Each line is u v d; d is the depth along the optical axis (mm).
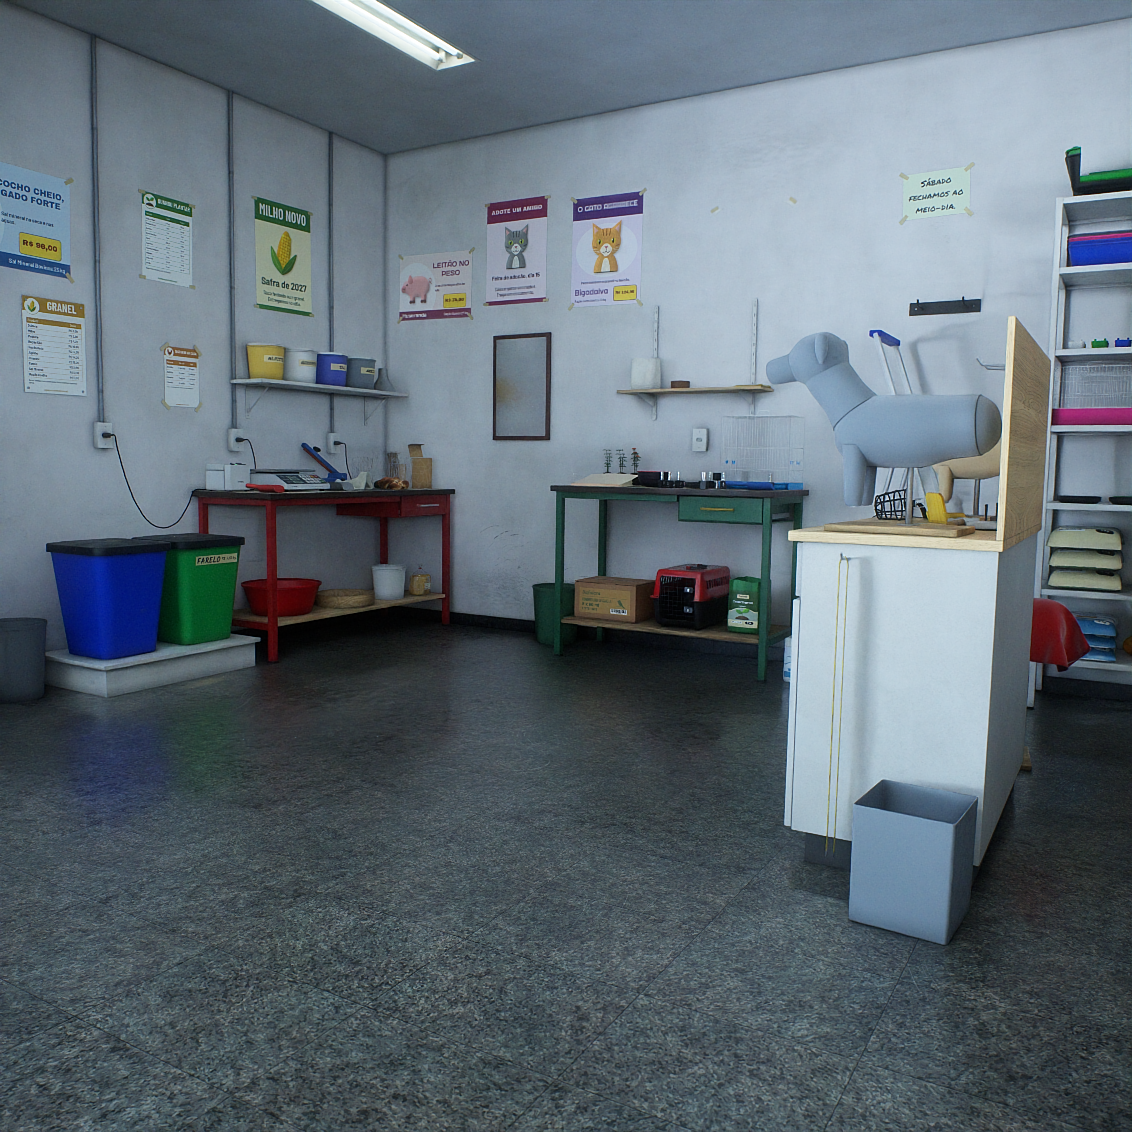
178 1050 1666
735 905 2264
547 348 5698
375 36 4452
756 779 3187
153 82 4745
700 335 5228
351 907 2226
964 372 4575
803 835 2703
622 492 4902
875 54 4567
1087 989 1899
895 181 4662
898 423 2361
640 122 5304
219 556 4672
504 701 4196
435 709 4043
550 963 1988
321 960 1984
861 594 2390
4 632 3966
